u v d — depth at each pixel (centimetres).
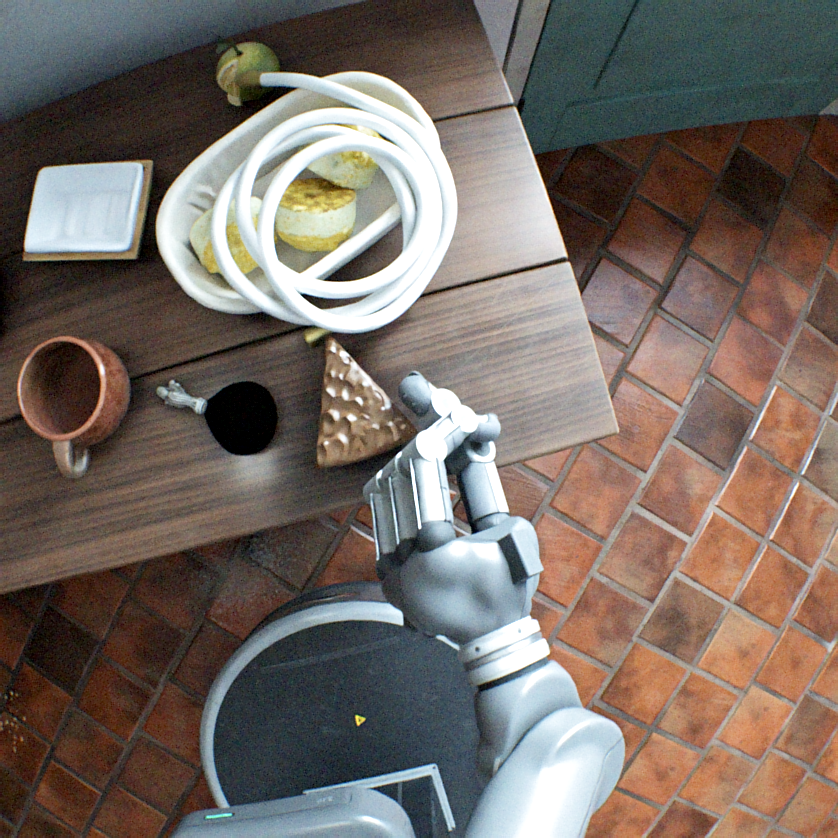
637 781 139.5
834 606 140.9
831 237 144.2
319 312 54.0
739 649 140.5
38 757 139.3
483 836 36.7
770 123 145.0
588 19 90.2
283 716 114.0
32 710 139.6
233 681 114.2
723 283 143.4
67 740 139.5
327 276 57.9
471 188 62.8
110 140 63.0
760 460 142.0
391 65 63.3
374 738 113.9
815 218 144.2
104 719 139.8
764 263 143.6
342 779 113.6
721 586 141.2
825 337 143.6
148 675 140.2
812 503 141.7
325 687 114.3
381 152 51.9
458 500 141.9
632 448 142.1
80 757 139.5
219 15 70.0
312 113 53.1
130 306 62.4
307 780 113.6
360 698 114.2
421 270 56.0
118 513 61.7
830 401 143.1
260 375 62.2
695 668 141.0
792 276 144.0
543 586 141.1
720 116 138.8
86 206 60.5
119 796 139.0
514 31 91.4
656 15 92.1
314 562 141.2
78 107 63.1
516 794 38.7
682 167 144.3
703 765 139.5
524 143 63.0
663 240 143.7
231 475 61.9
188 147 62.9
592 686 140.4
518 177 62.9
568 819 37.6
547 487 141.9
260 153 53.1
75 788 139.0
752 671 140.3
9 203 62.8
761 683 140.5
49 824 138.6
